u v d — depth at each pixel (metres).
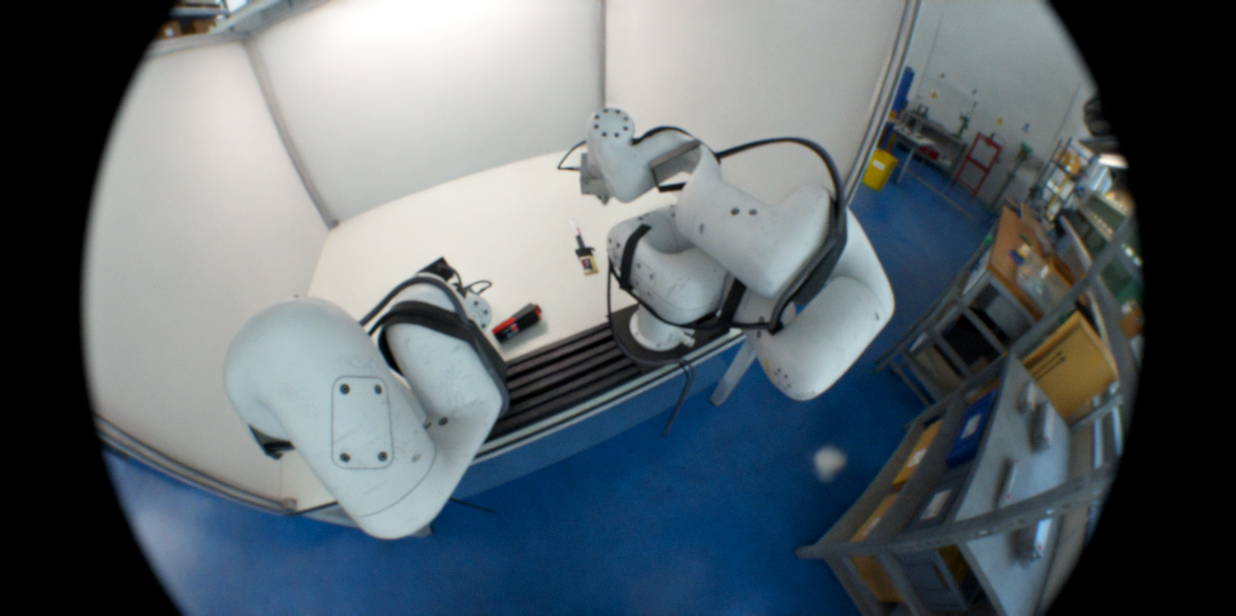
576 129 1.462
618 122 0.425
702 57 0.769
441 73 0.982
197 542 0.539
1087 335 0.340
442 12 0.804
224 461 0.306
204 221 0.379
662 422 1.349
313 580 0.708
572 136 1.481
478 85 1.094
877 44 0.356
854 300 0.277
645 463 1.227
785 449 1.236
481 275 0.904
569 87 1.284
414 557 0.898
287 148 0.791
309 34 0.582
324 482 0.126
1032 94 1.895
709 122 0.878
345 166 1.016
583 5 1.013
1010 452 0.421
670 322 0.448
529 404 0.604
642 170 0.425
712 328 0.415
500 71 1.093
